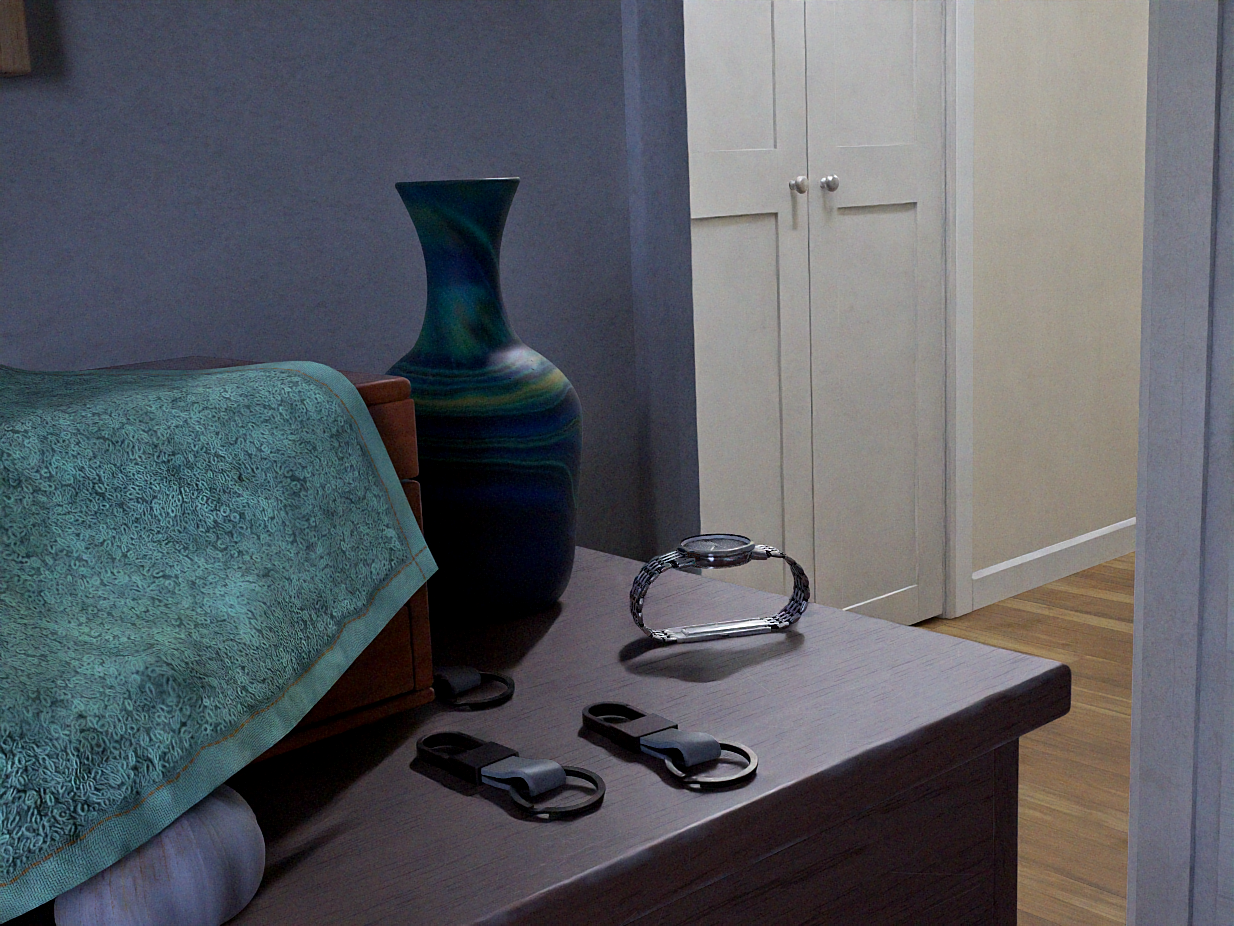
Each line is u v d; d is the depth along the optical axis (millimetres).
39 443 445
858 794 520
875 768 525
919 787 568
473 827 476
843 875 543
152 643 412
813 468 3051
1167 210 1719
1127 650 3135
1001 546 3522
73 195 788
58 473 442
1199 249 1685
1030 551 3606
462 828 476
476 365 672
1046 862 2214
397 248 923
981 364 3385
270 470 487
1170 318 1737
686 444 1089
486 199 669
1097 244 3644
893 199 3120
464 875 444
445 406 661
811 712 563
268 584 462
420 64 918
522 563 681
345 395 523
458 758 515
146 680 395
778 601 708
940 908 586
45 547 426
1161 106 1704
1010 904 624
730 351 2864
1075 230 3573
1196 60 1653
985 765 596
